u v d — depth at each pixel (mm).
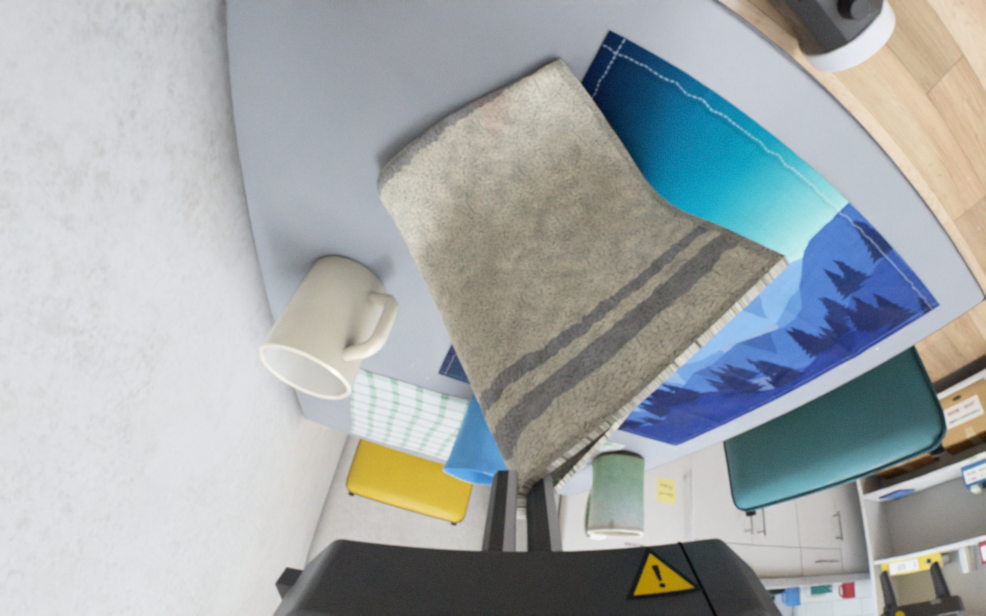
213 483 358
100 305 150
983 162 566
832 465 399
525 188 210
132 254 166
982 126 504
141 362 200
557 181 206
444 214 222
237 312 329
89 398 154
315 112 198
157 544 248
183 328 244
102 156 120
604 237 195
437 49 163
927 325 234
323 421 690
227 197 247
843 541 1514
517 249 213
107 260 147
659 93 162
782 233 209
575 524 1095
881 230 185
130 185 146
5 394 93
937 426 283
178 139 169
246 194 257
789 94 145
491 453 395
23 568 98
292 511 827
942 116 543
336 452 1359
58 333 123
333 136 211
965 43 397
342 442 1455
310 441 847
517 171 205
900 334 251
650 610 58
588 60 158
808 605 1749
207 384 305
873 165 156
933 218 165
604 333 149
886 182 160
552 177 205
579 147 189
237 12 145
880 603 1186
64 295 122
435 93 183
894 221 177
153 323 205
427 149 196
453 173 207
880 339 261
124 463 195
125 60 107
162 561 257
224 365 331
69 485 140
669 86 158
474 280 211
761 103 153
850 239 197
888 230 183
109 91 107
